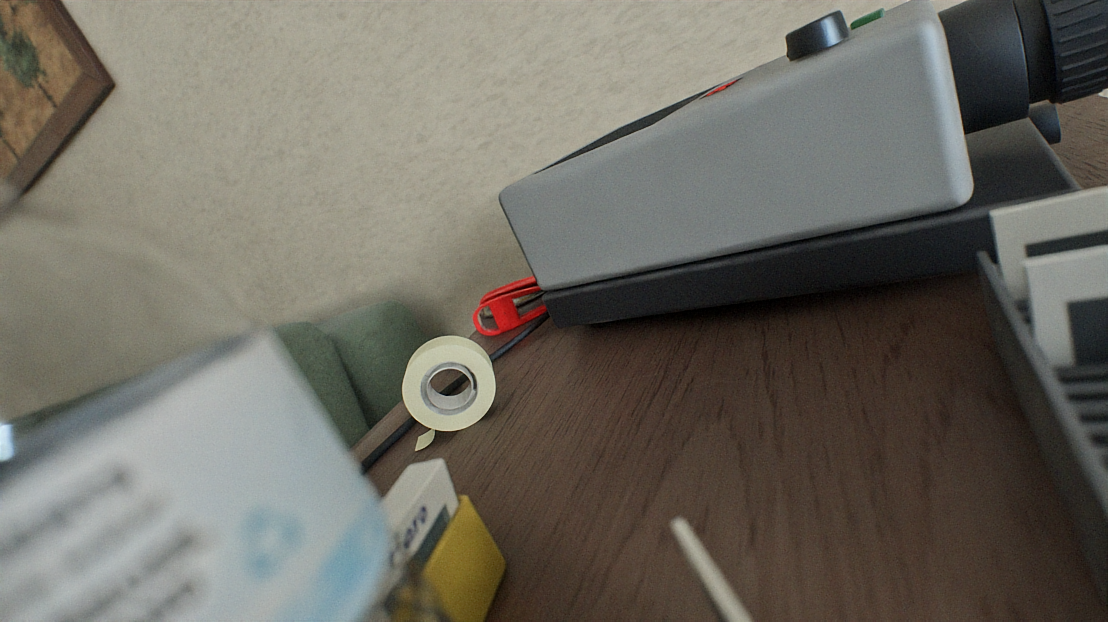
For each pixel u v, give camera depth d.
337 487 0.070
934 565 0.127
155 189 0.998
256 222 0.915
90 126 0.993
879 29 0.207
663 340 0.302
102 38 0.865
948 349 0.193
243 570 0.054
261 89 0.769
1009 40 0.215
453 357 0.297
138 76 0.871
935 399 0.174
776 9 0.468
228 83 0.792
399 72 0.659
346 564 0.066
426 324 0.851
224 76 0.789
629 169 0.270
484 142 0.654
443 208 0.728
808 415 0.193
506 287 0.472
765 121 0.224
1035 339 0.140
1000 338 0.168
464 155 0.675
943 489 0.144
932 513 0.139
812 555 0.142
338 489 0.070
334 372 0.679
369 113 0.707
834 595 0.130
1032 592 0.113
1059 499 0.128
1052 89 0.222
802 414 0.195
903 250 0.219
